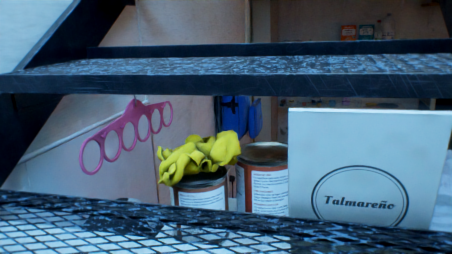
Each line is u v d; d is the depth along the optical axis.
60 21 0.744
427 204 0.430
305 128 0.421
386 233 0.445
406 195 0.432
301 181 0.458
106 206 0.538
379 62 0.565
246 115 1.922
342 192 0.450
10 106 0.627
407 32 3.748
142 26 1.139
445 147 0.390
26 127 0.662
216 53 0.744
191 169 0.554
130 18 1.080
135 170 1.131
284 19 4.016
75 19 0.778
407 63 0.540
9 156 0.629
